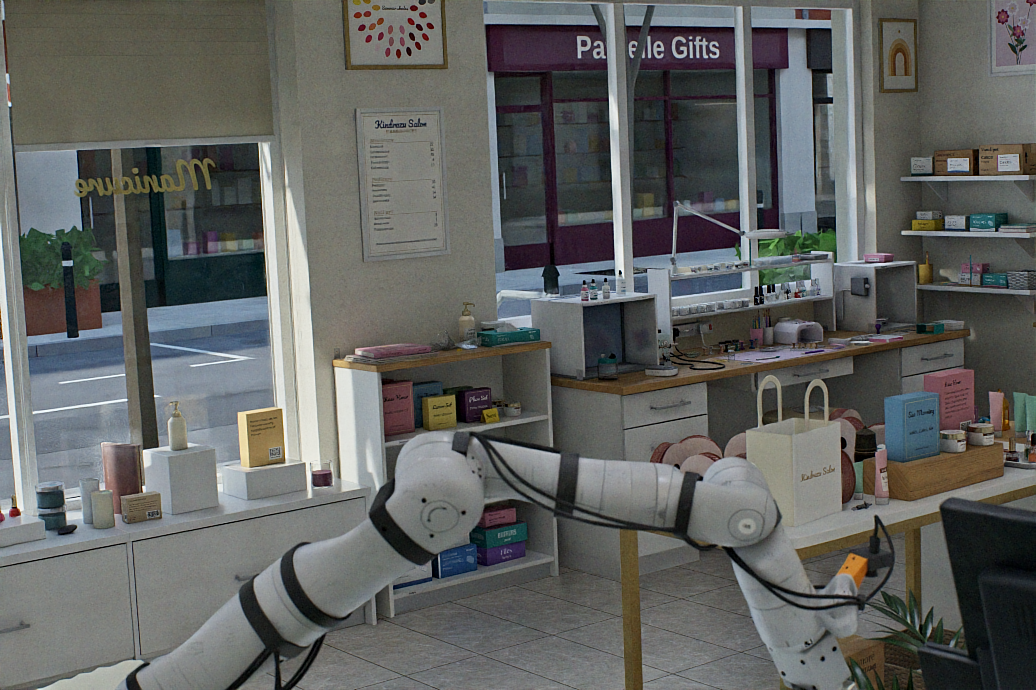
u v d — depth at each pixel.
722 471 1.739
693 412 6.443
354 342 6.165
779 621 1.764
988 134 7.798
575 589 6.255
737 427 7.404
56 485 5.362
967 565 1.426
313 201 6.015
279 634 1.720
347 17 6.030
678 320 7.157
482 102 6.454
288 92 5.997
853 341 7.207
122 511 5.438
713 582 6.265
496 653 5.510
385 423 6.040
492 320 6.557
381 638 5.736
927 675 1.500
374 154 6.148
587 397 6.374
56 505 5.362
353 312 6.153
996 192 7.799
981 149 7.610
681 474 1.717
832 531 3.887
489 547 6.333
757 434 3.964
